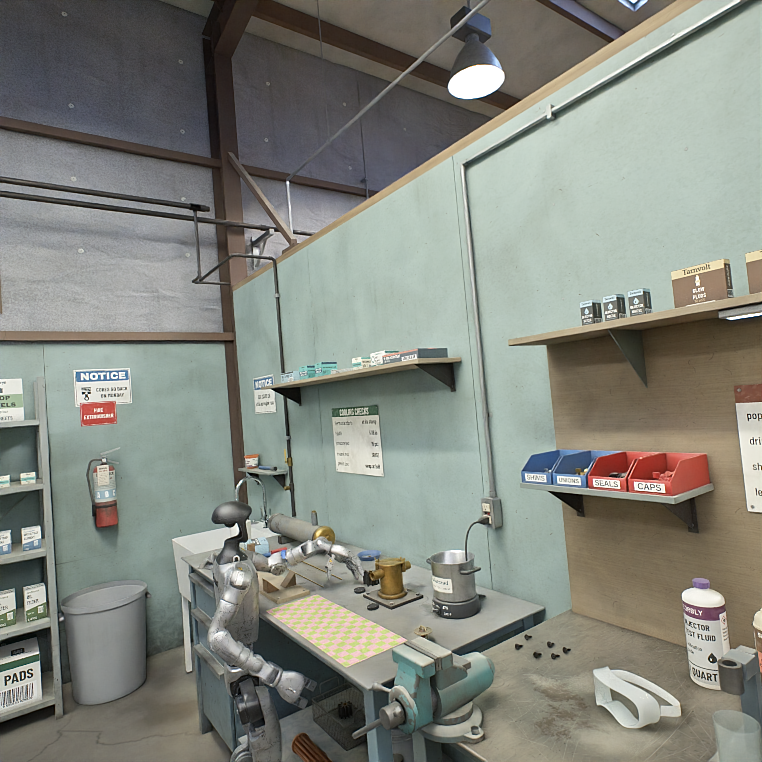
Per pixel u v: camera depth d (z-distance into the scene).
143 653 3.347
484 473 1.994
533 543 1.821
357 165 5.137
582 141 1.606
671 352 1.399
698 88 1.338
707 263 1.221
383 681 1.399
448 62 5.324
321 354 2.963
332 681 2.687
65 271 3.616
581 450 1.620
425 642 1.177
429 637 1.632
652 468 1.372
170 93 4.135
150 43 4.087
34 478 3.139
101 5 3.894
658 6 5.058
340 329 2.787
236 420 4.203
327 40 4.600
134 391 3.799
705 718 1.106
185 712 2.965
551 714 1.164
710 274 1.217
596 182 1.574
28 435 3.412
